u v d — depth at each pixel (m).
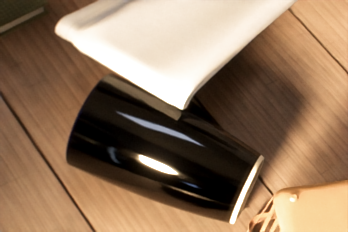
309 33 0.878
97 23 0.714
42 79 0.795
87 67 0.810
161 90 0.694
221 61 0.731
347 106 0.831
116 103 0.684
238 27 0.757
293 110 0.818
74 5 0.852
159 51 0.715
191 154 0.681
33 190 0.728
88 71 0.808
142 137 0.678
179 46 0.725
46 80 0.795
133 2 0.740
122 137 0.677
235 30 0.753
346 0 0.913
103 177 0.701
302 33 0.877
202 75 0.709
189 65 0.709
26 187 0.728
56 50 0.816
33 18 0.832
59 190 0.731
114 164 0.684
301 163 0.785
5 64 0.798
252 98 0.819
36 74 0.797
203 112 0.769
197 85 0.703
